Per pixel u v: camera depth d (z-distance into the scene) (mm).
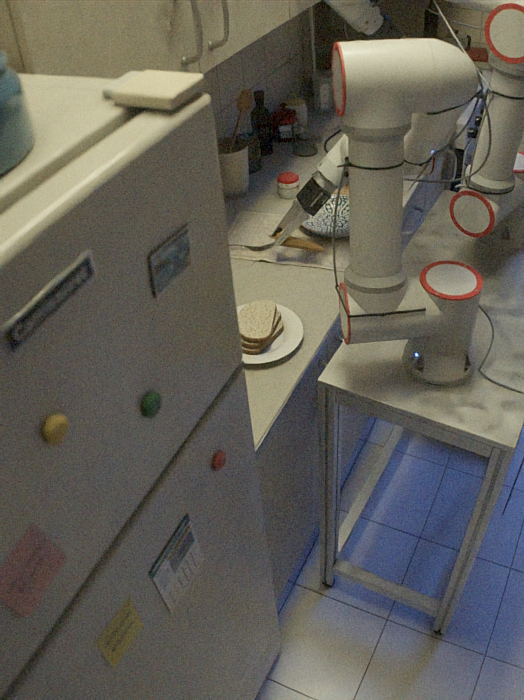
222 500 1024
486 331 1362
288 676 1719
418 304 1142
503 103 1222
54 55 820
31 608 607
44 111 661
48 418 574
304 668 1733
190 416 841
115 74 946
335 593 1895
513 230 1547
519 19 1080
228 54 1220
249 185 1858
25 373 531
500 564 1919
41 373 551
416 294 1145
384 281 1108
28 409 547
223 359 886
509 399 1221
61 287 541
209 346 837
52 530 623
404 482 2168
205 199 725
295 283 1526
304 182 1871
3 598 572
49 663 674
